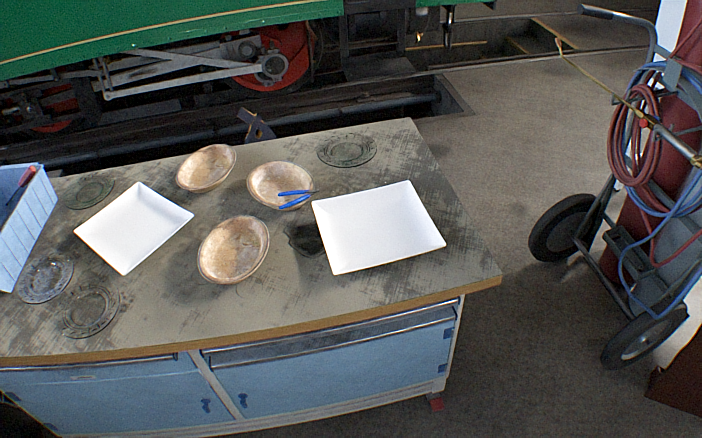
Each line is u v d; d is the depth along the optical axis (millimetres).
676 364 1308
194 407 1165
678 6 1757
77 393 1008
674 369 1323
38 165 1196
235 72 2873
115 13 2121
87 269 1051
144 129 3282
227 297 1009
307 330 980
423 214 1195
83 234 1124
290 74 3353
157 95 4232
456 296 1095
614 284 1940
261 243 1126
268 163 1358
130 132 3256
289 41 3238
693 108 1322
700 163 1013
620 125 1534
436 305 1076
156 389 1068
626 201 1798
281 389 1201
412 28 2987
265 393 1196
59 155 3064
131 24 2182
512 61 3870
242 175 1378
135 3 2129
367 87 3634
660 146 1338
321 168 1402
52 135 3013
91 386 1001
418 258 1108
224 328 938
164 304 981
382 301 1006
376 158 1439
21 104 2597
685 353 1264
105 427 1147
